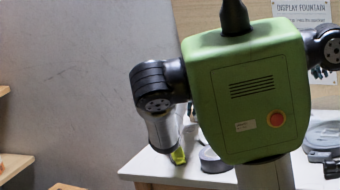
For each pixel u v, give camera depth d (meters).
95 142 3.164
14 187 3.566
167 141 2.018
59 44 2.958
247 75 1.676
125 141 3.084
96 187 3.312
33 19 2.948
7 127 3.358
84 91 3.034
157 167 2.380
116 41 2.825
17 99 3.232
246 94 1.697
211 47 1.667
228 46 1.655
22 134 3.339
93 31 2.848
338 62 1.766
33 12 2.928
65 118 3.165
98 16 2.799
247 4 2.473
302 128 1.766
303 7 2.389
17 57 3.097
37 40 2.998
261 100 1.711
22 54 3.076
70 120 3.159
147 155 2.471
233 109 1.709
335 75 2.469
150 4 2.669
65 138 3.231
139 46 2.790
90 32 2.857
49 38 2.964
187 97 1.747
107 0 2.742
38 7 2.904
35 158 3.387
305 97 1.730
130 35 2.781
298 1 2.386
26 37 3.015
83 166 3.276
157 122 1.835
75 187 3.202
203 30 2.602
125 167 2.419
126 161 3.143
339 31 1.745
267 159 1.786
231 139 1.744
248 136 1.748
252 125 1.736
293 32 1.666
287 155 1.816
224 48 1.652
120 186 3.241
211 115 1.708
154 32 2.726
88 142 3.182
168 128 1.934
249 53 1.654
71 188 3.200
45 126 3.246
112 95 2.980
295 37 1.660
